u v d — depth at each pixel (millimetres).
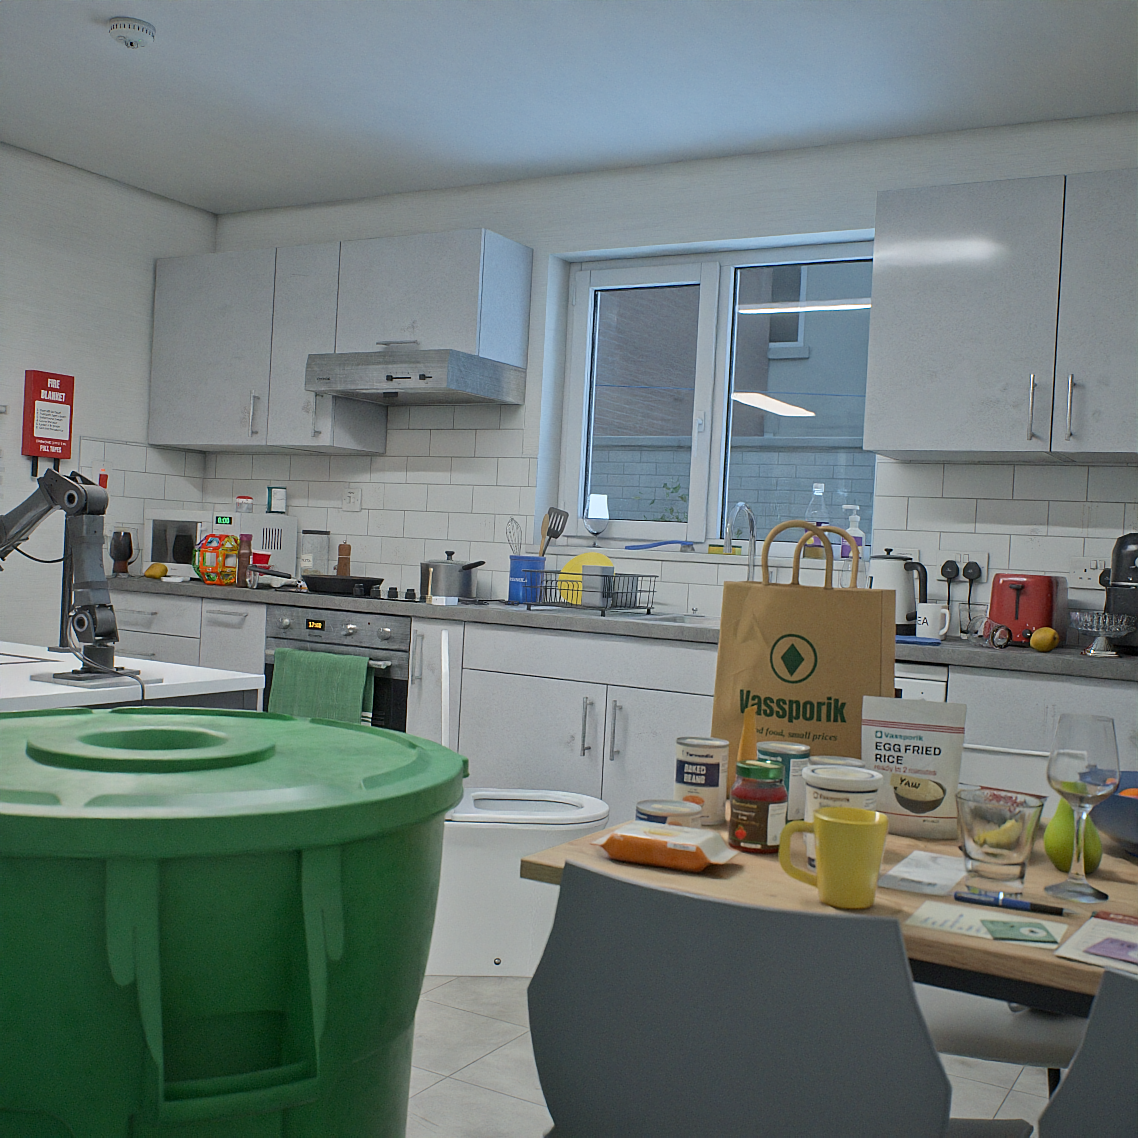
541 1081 1311
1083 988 1210
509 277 4369
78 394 4712
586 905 1243
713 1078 1185
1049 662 3036
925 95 3503
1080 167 3598
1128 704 2969
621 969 1224
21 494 4527
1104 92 3407
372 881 1267
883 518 3859
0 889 1114
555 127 3941
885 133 3833
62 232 4613
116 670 2781
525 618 3761
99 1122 1130
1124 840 1663
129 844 1106
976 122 3694
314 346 4564
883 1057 1122
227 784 1271
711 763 1759
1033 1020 1857
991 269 3404
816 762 1656
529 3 3043
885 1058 1122
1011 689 3099
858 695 1862
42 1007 1118
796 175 4015
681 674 3534
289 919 1194
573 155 4214
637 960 1211
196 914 1145
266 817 1155
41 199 4530
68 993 1120
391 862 1291
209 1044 1174
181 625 4489
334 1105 1270
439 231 4694
